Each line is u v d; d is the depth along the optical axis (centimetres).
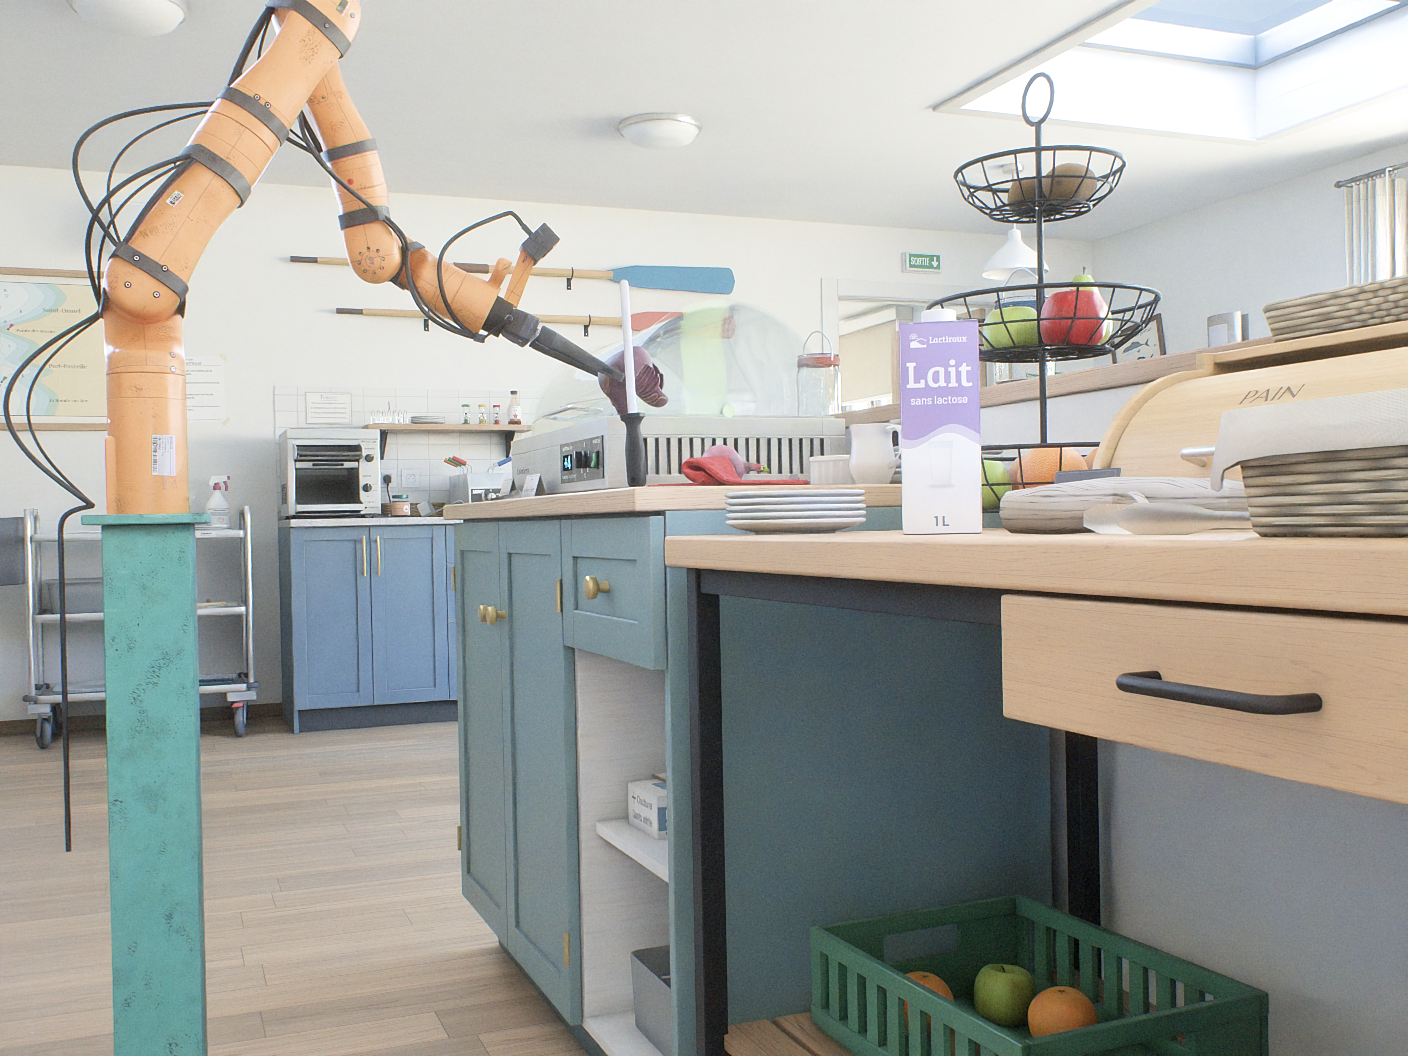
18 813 414.8
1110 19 430.1
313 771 476.4
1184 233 716.7
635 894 204.1
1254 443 76.9
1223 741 75.8
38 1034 230.8
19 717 581.1
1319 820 145.9
